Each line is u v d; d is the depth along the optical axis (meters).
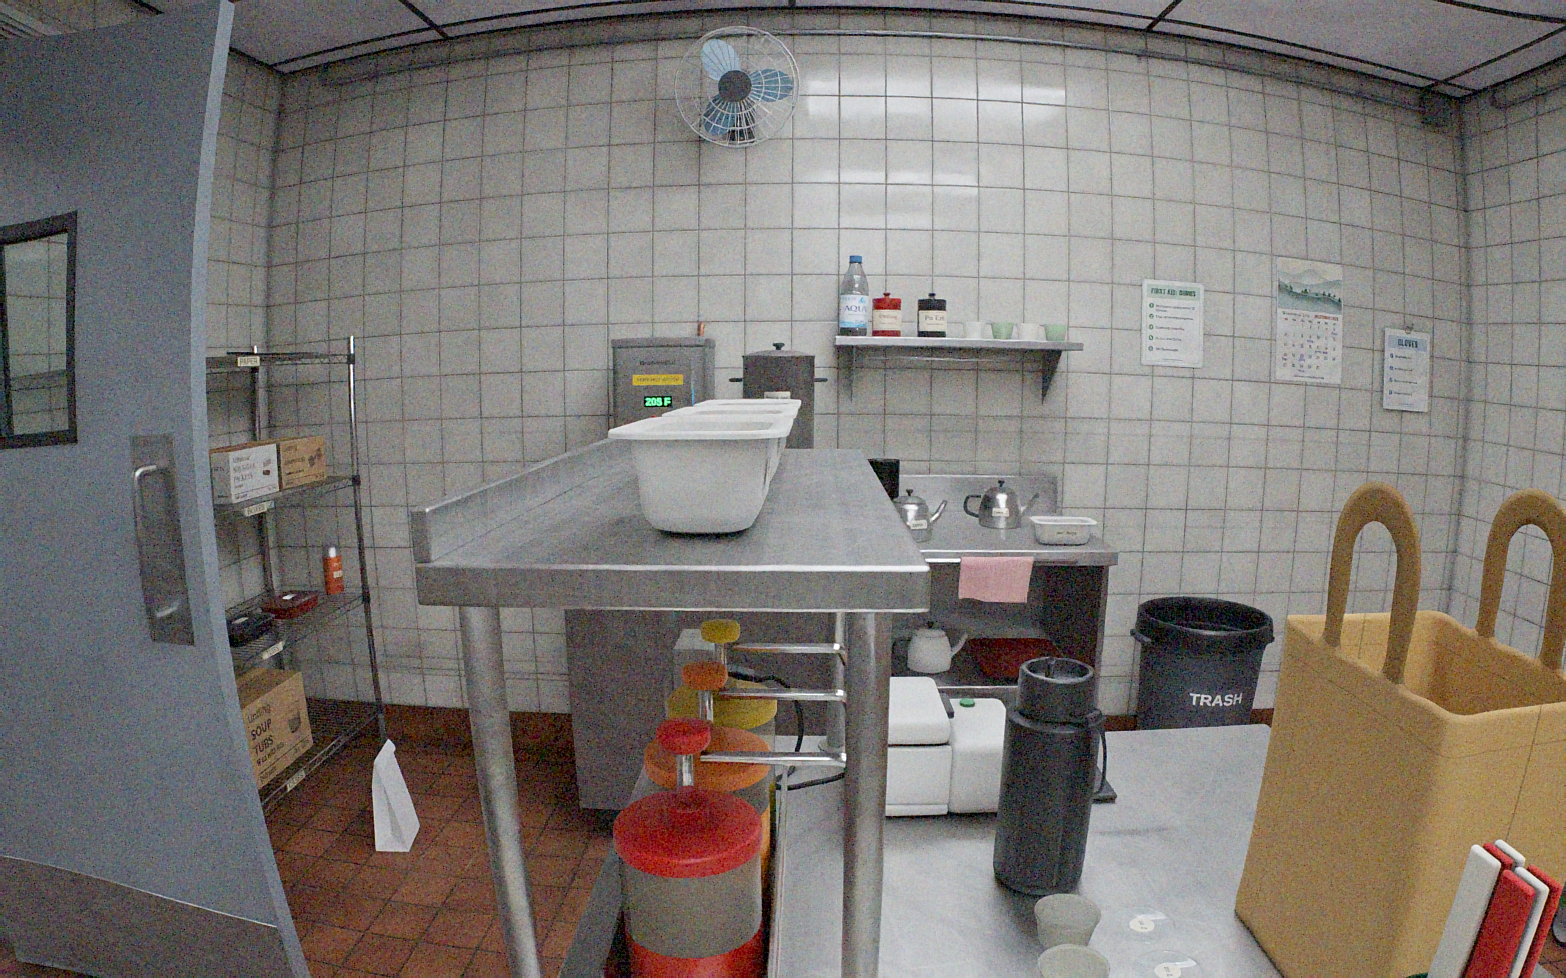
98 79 1.116
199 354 1.240
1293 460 2.867
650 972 0.586
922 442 2.879
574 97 2.675
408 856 2.315
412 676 3.061
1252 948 0.689
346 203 2.740
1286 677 0.694
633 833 0.589
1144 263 2.754
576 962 0.702
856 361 2.833
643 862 0.565
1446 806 0.471
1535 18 1.856
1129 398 2.840
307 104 2.663
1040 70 2.638
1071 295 2.780
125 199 1.161
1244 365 2.810
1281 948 0.649
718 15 2.618
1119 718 3.044
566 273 2.789
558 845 2.451
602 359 2.841
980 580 2.221
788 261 2.776
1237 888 0.790
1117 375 2.827
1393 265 2.722
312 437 2.620
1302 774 0.657
